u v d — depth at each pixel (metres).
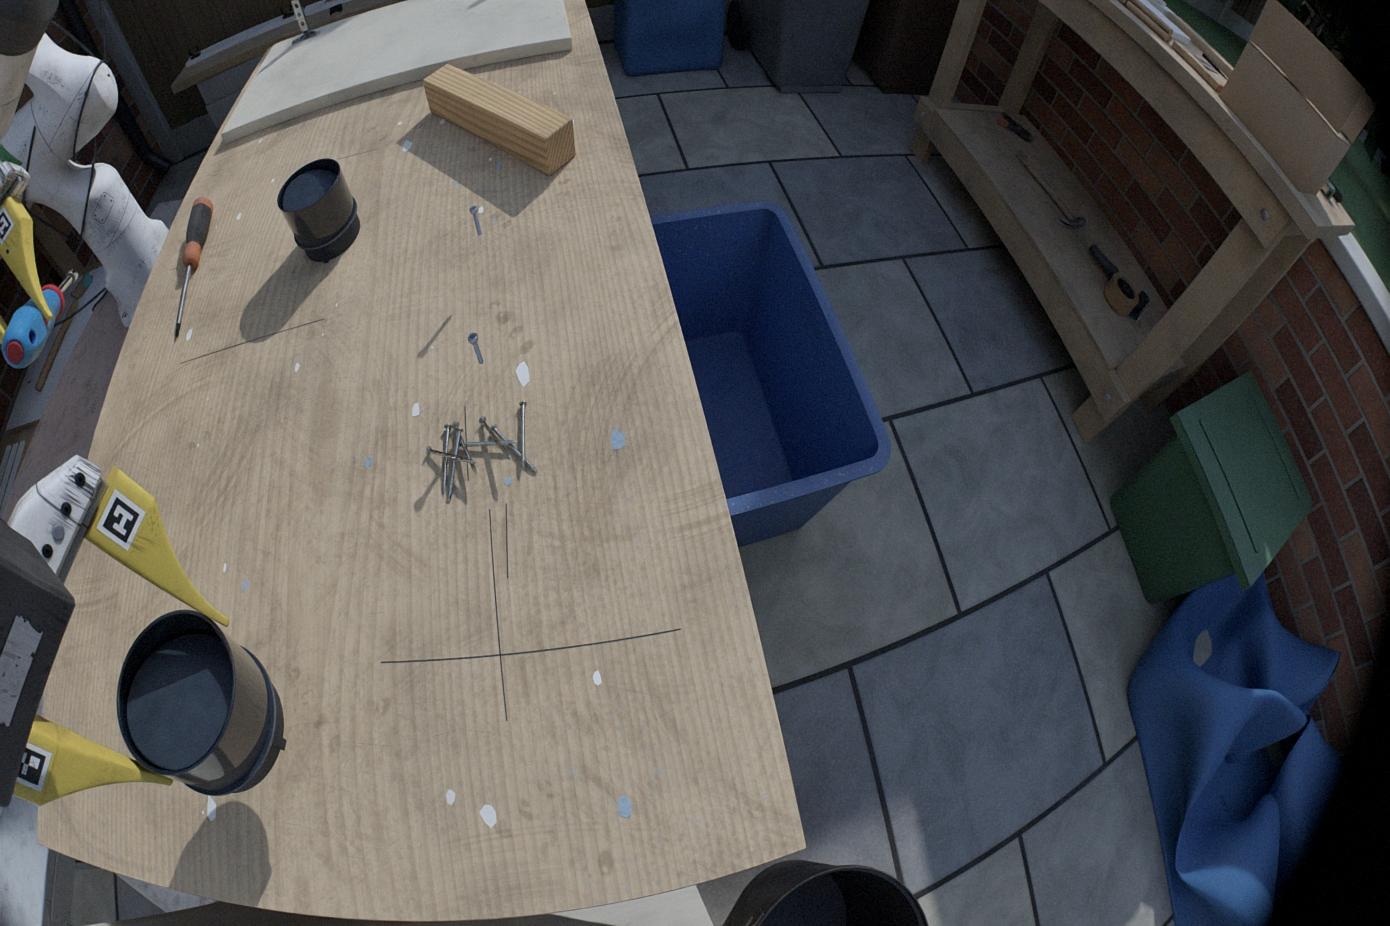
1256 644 0.699
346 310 0.470
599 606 0.340
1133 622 0.913
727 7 2.146
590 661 0.323
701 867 0.258
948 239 1.550
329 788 0.273
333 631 0.326
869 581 1.034
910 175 1.713
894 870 0.741
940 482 1.138
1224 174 0.610
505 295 0.473
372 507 0.374
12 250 0.213
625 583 0.348
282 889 0.233
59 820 0.214
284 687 0.303
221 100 1.620
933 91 1.583
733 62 2.081
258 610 0.329
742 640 0.327
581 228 0.515
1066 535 1.046
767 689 0.311
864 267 1.476
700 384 1.276
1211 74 0.619
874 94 1.995
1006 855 0.716
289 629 0.324
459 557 0.356
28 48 0.221
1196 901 0.507
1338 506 0.571
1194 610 0.845
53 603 0.087
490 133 0.578
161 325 0.473
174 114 1.800
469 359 0.439
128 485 0.166
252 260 0.514
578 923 0.366
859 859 0.761
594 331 0.452
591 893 0.251
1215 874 0.478
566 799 0.280
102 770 0.134
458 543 0.361
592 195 0.540
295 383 0.430
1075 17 0.896
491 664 0.321
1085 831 0.700
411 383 0.428
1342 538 0.551
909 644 0.961
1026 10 1.498
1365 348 0.484
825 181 1.673
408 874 0.250
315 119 0.658
